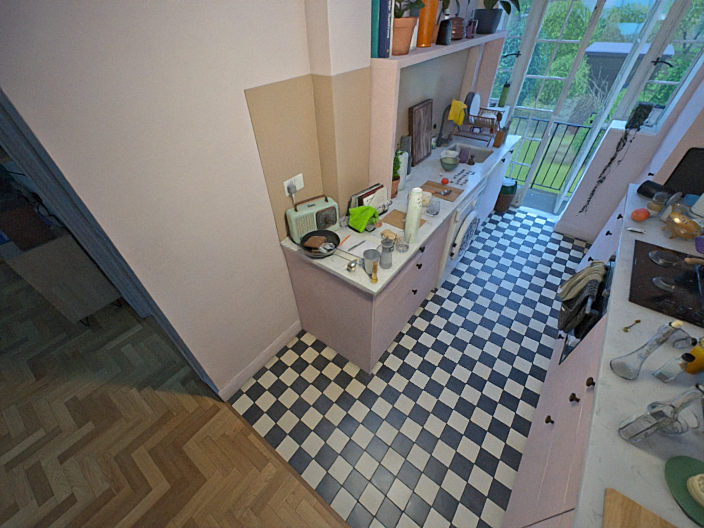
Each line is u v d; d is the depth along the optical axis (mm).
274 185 1587
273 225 1706
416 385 2035
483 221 3486
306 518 1526
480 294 2636
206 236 1388
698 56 2247
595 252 2347
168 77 1024
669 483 859
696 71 2145
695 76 2147
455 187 2260
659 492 857
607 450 939
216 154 1269
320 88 1500
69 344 2363
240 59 1192
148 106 1012
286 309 2144
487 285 2716
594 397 1079
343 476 1657
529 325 2376
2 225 1847
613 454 931
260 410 1938
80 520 1546
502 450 1731
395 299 1866
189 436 1833
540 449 1427
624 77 2603
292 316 2244
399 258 1661
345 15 1349
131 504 1590
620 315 1327
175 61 1022
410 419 1871
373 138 1864
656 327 1275
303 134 1607
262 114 1363
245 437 1820
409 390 2009
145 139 1043
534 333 2319
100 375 2155
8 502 1611
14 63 753
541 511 1107
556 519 976
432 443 1767
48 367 2216
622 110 2651
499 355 2186
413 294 2173
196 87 1106
